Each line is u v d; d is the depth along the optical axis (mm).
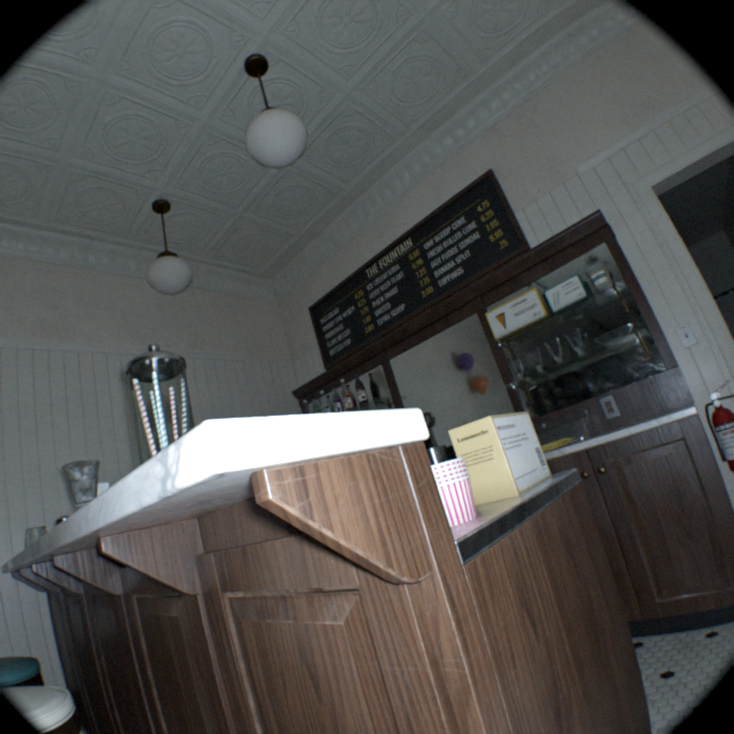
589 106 2191
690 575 1461
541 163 2403
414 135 2753
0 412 2152
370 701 452
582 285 2122
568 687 521
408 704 412
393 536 397
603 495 1709
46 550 754
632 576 1611
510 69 2366
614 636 707
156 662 891
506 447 743
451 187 2832
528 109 2444
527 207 2470
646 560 1585
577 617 617
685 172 1919
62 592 1628
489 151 2634
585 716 527
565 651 550
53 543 692
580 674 559
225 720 676
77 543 677
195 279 3496
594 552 776
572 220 2289
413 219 3050
